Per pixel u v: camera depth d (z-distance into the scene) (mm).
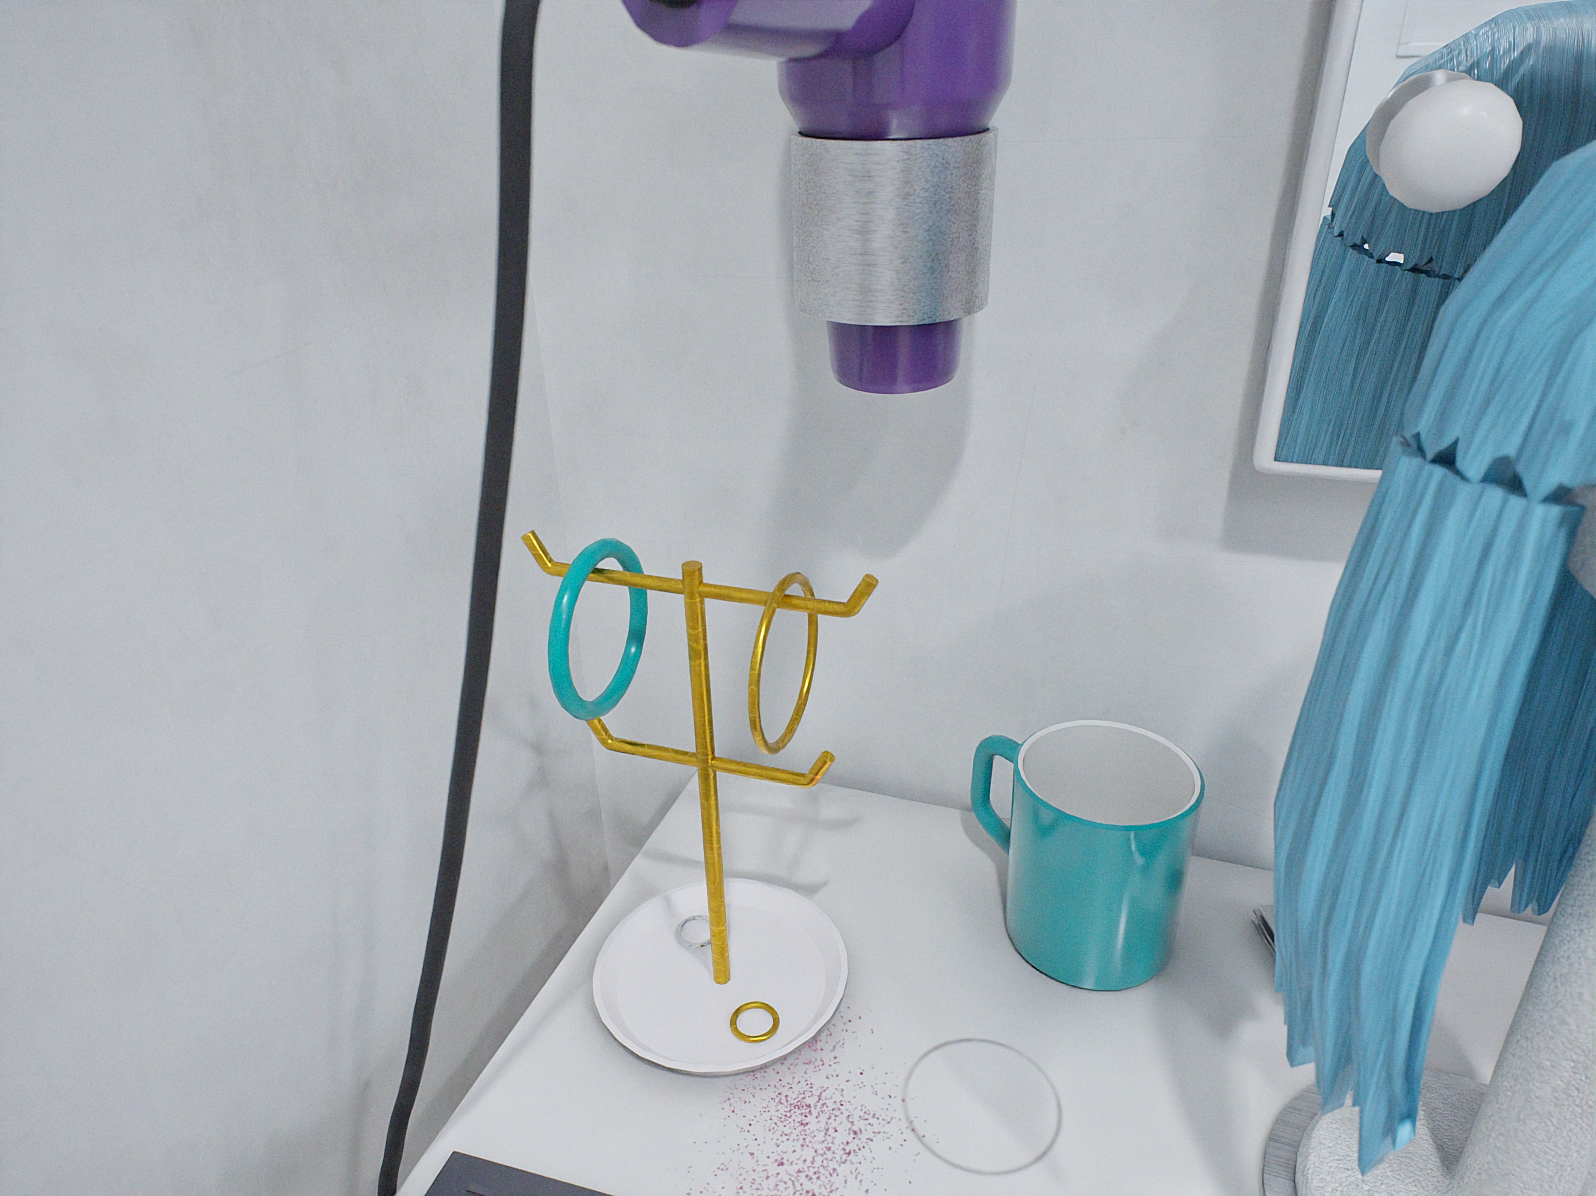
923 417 551
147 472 388
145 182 374
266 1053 482
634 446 614
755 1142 449
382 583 510
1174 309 492
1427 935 265
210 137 395
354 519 487
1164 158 467
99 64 354
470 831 605
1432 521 267
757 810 634
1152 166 470
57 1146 393
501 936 651
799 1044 476
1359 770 284
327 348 459
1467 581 254
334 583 481
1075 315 506
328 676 485
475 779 603
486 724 605
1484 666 247
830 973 517
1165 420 514
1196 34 445
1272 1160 436
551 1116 462
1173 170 468
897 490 574
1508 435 246
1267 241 468
